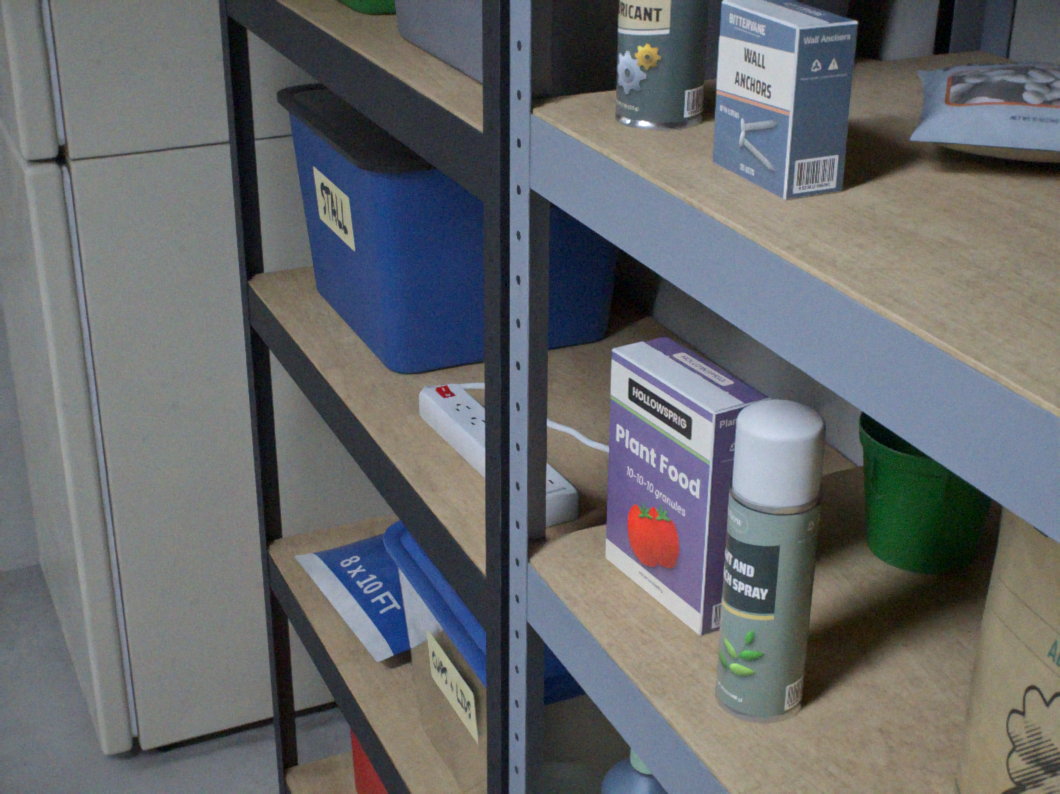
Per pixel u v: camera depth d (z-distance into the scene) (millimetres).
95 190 2256
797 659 1137
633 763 1425
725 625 1141
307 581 2258
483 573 1477
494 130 1255
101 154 2240
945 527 1313
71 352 2336
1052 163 1070
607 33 1338
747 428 1069
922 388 802
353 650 2101
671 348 1278
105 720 2610
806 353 896
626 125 1149
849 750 1123
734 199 993
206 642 2634
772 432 1059
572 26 1321
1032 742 951
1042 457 727
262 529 2330
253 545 2599
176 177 2299
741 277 947
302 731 2776
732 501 1100
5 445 3150
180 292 2372
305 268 2205
